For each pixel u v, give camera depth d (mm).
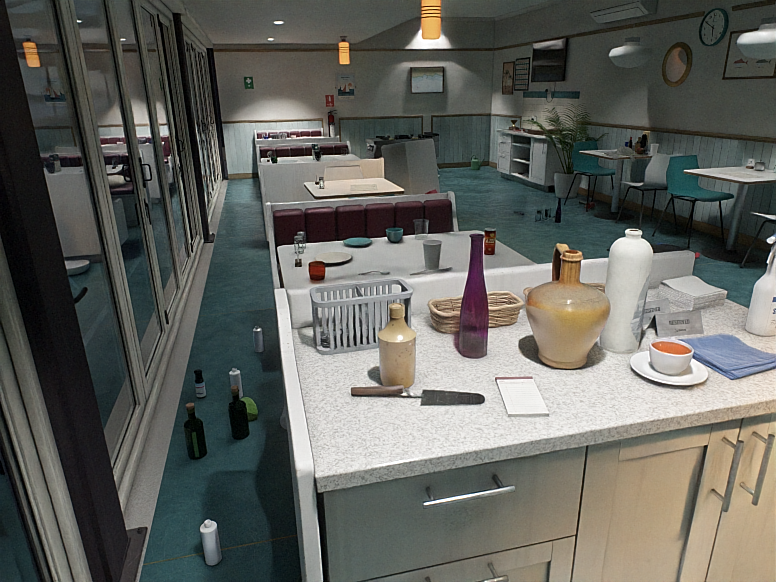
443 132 10637
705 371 1153
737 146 5346
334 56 9738
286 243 3375
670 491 1152
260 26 6935
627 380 1153
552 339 1165
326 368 1227
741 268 4697
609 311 1156
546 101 8702
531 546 1096
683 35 5872
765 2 4905
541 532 1090
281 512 2073
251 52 9406
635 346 1265
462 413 1048
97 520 1643
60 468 1537
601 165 7475
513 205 7358
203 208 5726
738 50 5222
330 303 1247
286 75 9654
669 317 1356
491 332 1391
